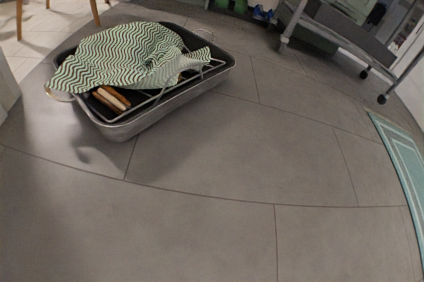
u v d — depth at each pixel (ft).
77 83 1.084
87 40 1.362
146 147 1.220
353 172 1.567
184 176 1.165
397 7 12.593
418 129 3.479
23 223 0.711
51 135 1.075
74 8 2.399
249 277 0.872
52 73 1.409
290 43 3.297
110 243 0.825
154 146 1.240
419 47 3.394
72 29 1.944
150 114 1.151
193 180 1.163
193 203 1.075
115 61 1.442
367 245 1.103
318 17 2.271
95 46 1.386
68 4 2.501
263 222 1.093
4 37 1.612
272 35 3.274
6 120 1.013
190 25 2.591
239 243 0.985
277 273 0.906
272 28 3.169
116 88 1.462
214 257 0.911
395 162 1.915
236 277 0.862
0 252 0.559
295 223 1.128
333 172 1.494
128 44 1.444
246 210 1.120
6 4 2.394
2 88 0.945
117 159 1.117
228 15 3.368
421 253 1.084
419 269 0.974
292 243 1.038
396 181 1.704
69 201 0.882
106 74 1.305
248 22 3.405
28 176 0.870
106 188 0.993
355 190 1.432
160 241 0.902
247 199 1.167
